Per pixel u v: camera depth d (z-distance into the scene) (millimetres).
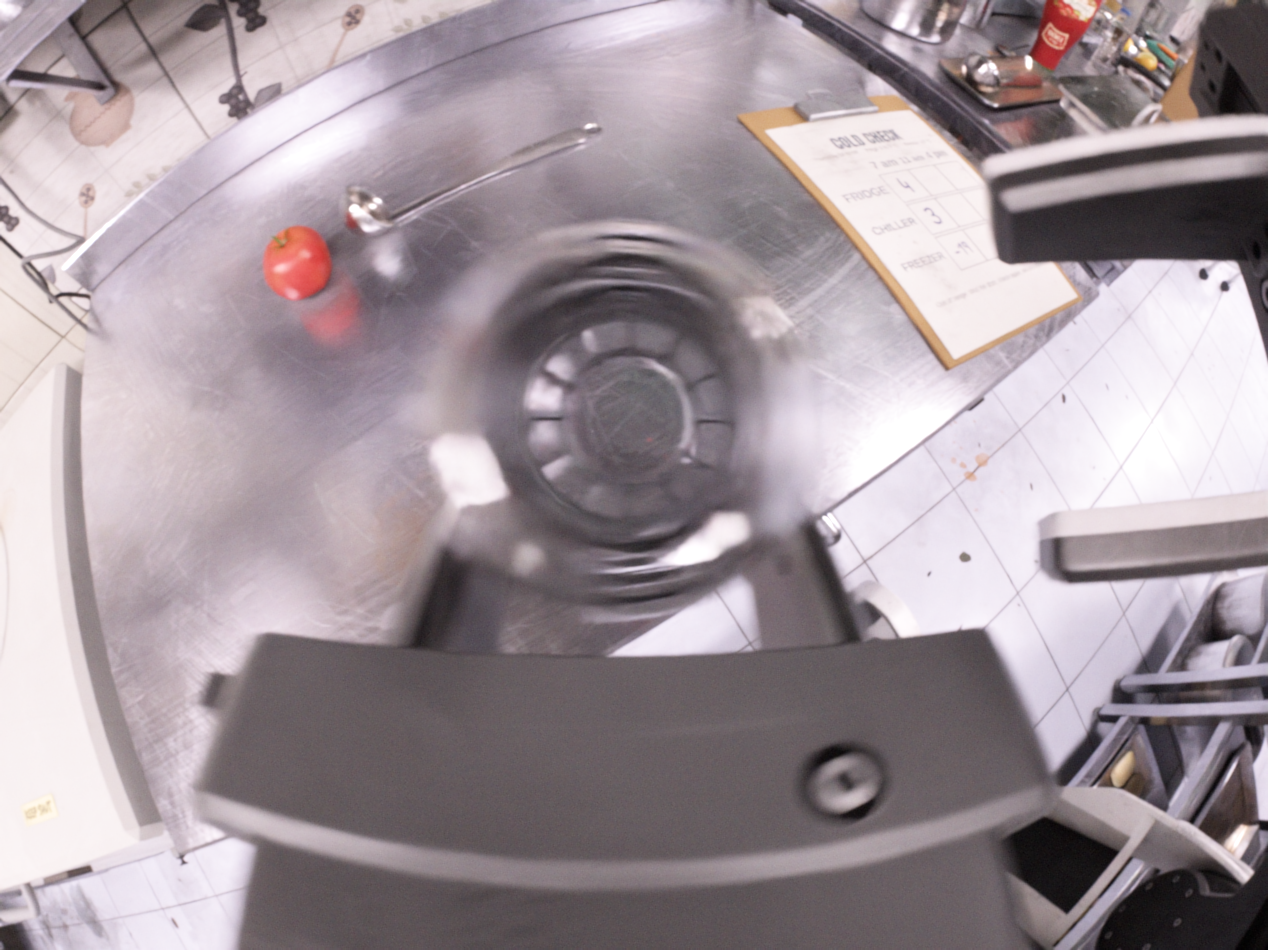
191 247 418
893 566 1147
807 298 375
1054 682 1032
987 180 59
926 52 496
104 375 371
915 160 428
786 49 503
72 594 310
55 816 223
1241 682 562
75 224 353
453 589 75
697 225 397
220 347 372
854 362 357
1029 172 54
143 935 731
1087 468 1217
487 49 506
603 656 53
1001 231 64
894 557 1154
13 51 83
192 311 388
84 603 322
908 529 1175
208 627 297
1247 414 1288
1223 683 617
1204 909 111
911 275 378
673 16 530
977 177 426
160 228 433
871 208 402
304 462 337
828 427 341
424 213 409
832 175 414
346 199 356
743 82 472
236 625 299
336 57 435
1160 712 743
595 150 430
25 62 158
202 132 401
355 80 453
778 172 421
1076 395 1294
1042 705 1016
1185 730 777
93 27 198
